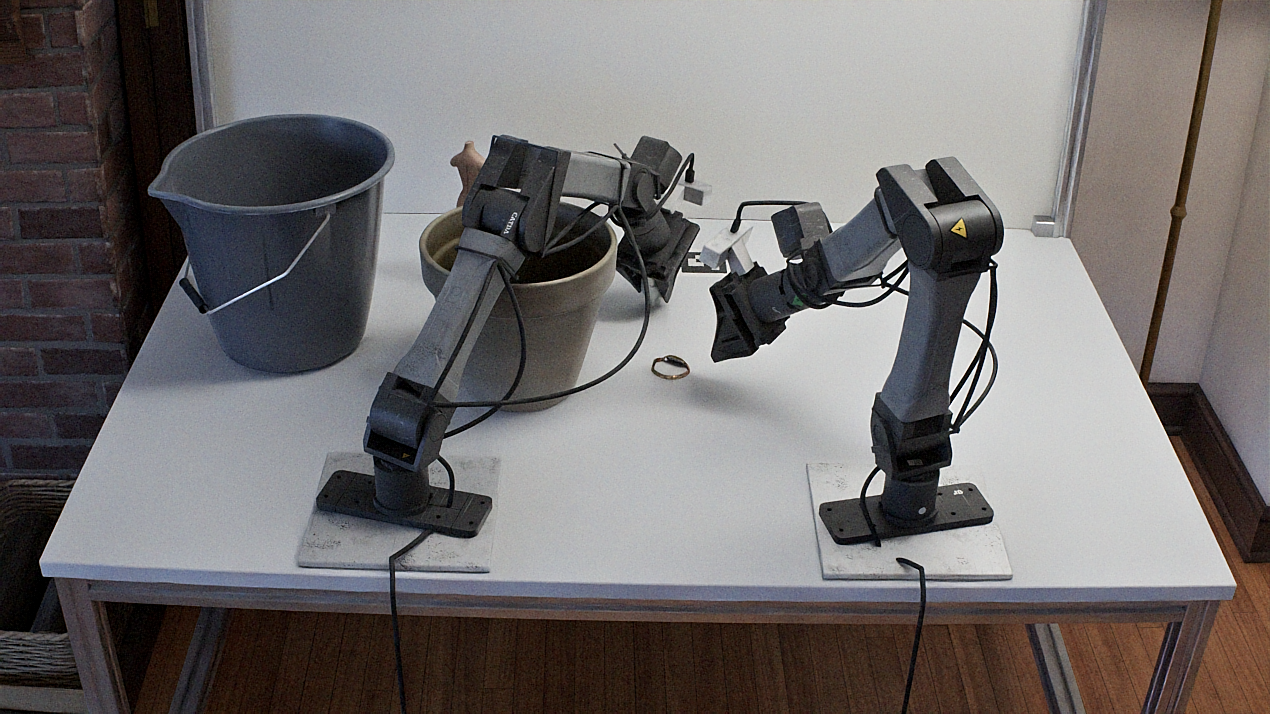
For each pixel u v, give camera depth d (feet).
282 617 9.091
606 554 5.867
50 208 8.136
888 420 5.836
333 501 5.981
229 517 5.968
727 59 7.796
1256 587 9.552
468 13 7.651
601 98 7.903
